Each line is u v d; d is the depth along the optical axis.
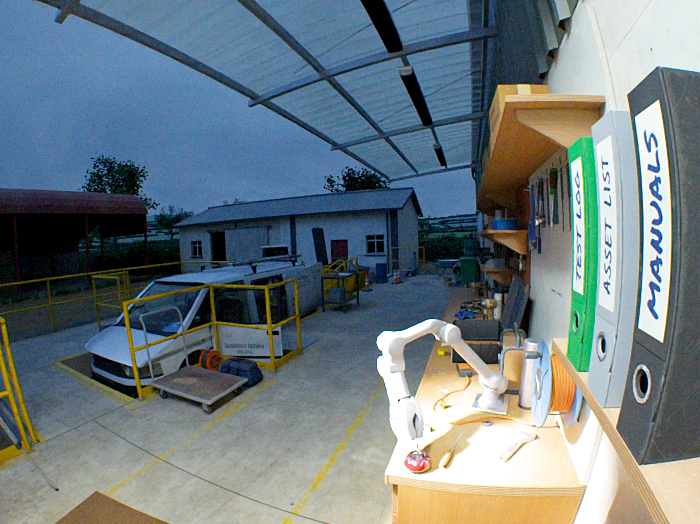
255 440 2.412
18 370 3.119
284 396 3.220
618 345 0.261
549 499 0.717
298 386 3.463
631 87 0.503
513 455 0.891
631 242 0.250
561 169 1.070
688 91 0.143
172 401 2.973
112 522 0.948
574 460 0.784
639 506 0.380
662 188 0.175
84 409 2.548
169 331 4.050
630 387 0.217
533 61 1.281
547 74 1.127
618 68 0.539
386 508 1.673
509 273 2.656
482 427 1.079
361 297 8.711
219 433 2.477
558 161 1.100
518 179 1.795
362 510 1.665
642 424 0.185
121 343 3.741
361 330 5.617
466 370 1.532
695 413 0.158
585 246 0.352
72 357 3.893
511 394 1.297
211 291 4.067
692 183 0.152
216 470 1.991
